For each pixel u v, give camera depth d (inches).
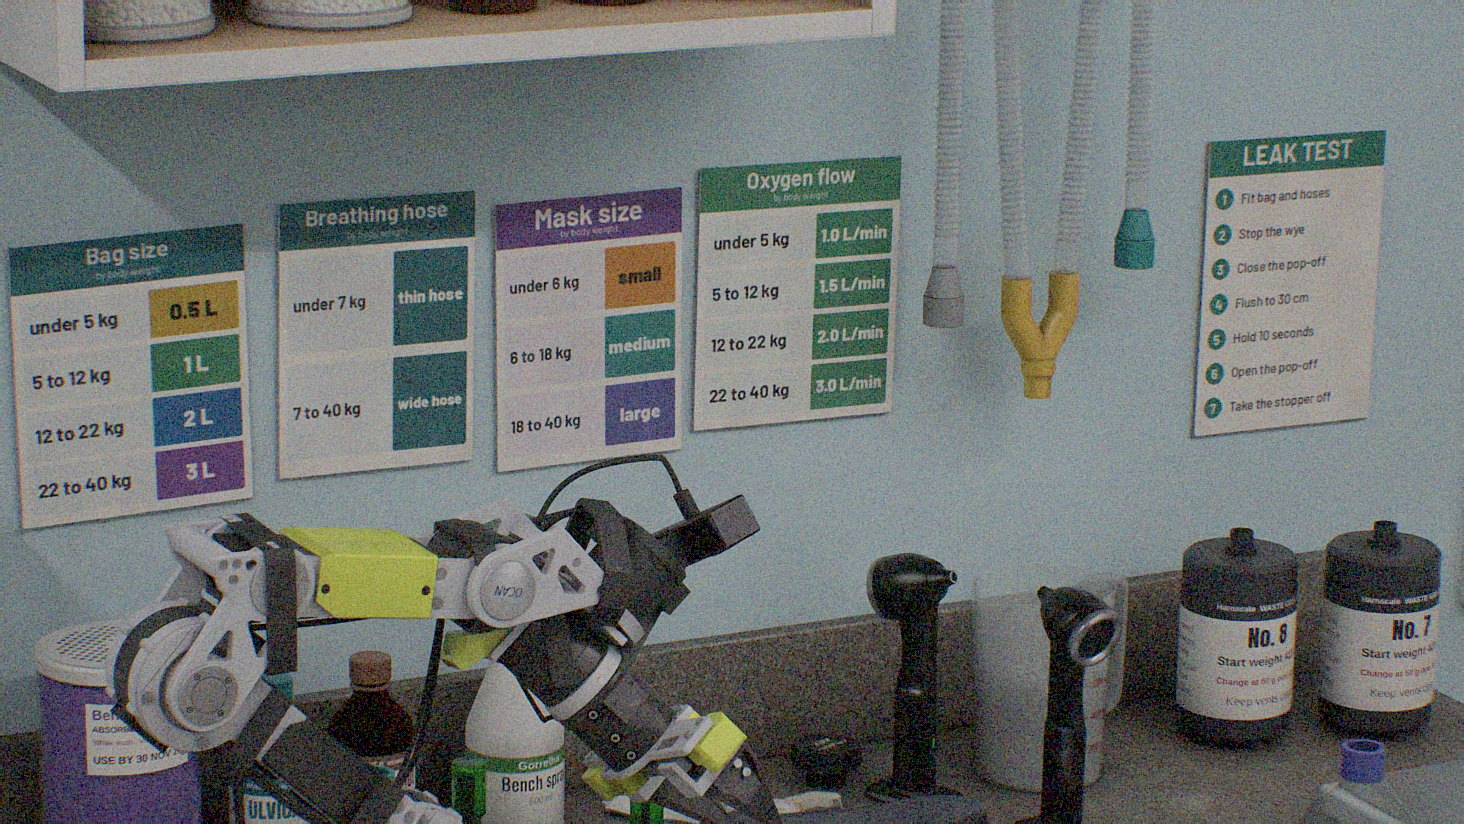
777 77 114.16
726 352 115.27
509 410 112.51
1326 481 126.58
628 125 112.36
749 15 104.59
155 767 103.48
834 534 118.65
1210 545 120.29
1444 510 129.05
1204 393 123.34
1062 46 118.29
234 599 89.01
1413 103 124.66
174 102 106.05
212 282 107.52
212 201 107.20
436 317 110.80
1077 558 122.87
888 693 119.89
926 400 119.02
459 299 110.99
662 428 114.90
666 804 97.98
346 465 110.61
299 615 89.93
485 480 112.93
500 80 110.23
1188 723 120.03
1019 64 117.75
